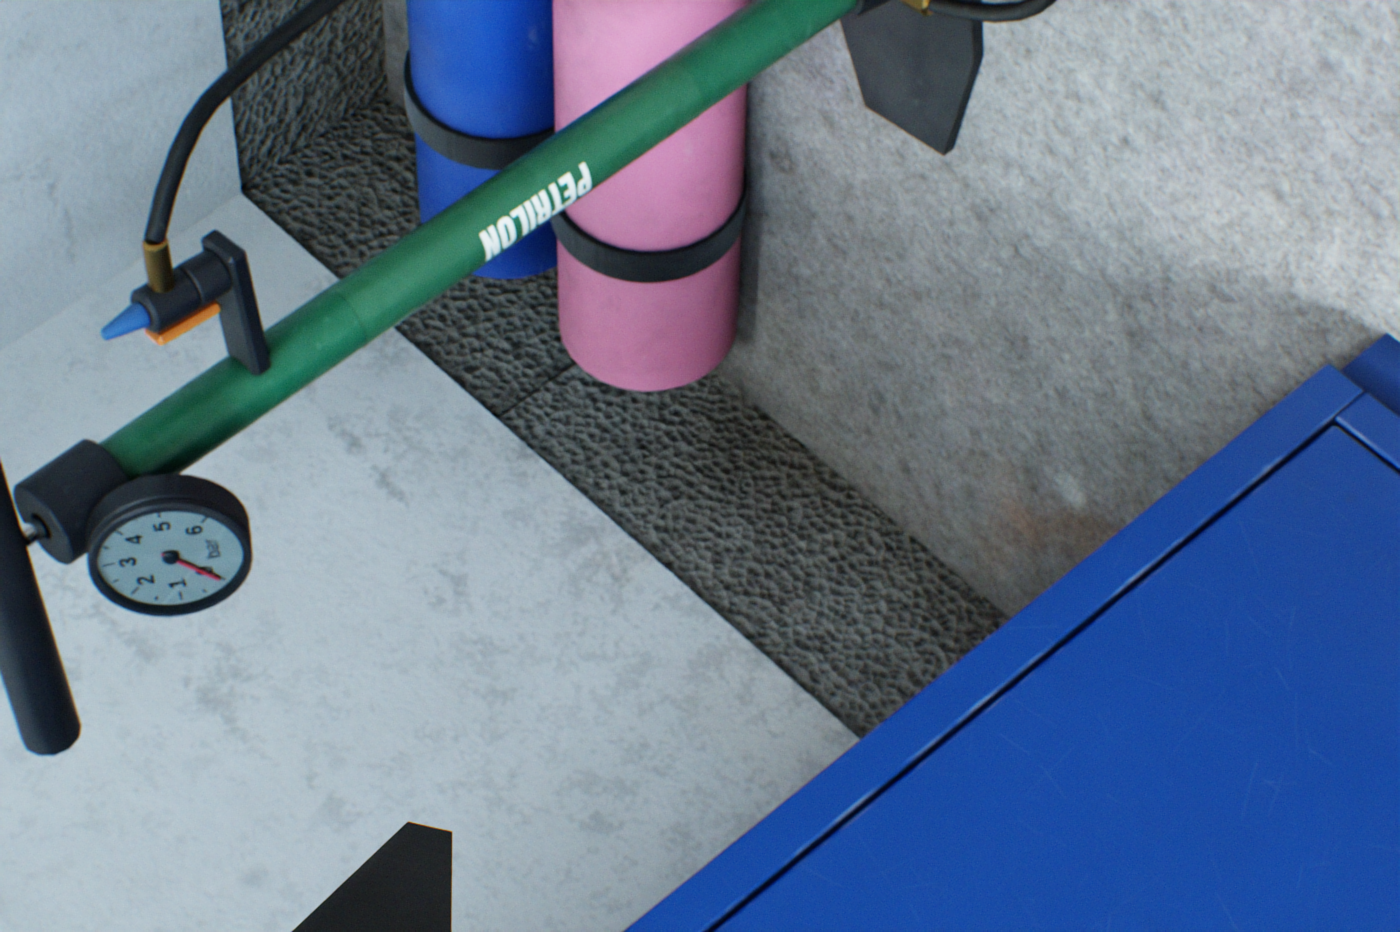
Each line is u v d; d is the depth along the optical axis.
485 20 2.168
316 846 2.184
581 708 2.245
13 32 2.225
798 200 2.211
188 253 2.454
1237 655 1.722
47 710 1.785
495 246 1.840
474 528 2.324
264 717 2.238
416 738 2.230
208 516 1.697
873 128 2.105
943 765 1.684
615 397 2.394
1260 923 1.637
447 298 2.441
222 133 2.432
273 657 2.264
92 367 2.396
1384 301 1.838
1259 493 1.779
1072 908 1.641
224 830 2.190
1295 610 1.738
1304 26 1.768
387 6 2.476
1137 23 1.865
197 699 2.245
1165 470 2.071
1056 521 2.190
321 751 2.224
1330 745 1.693
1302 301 1.889
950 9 1.926
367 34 2.489
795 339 2.306
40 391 2.384
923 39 2.002
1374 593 1.744
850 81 2.096
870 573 2.314
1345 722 1.701
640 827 2.195
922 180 2.096
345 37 2.473
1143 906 1.642
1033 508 2.201
